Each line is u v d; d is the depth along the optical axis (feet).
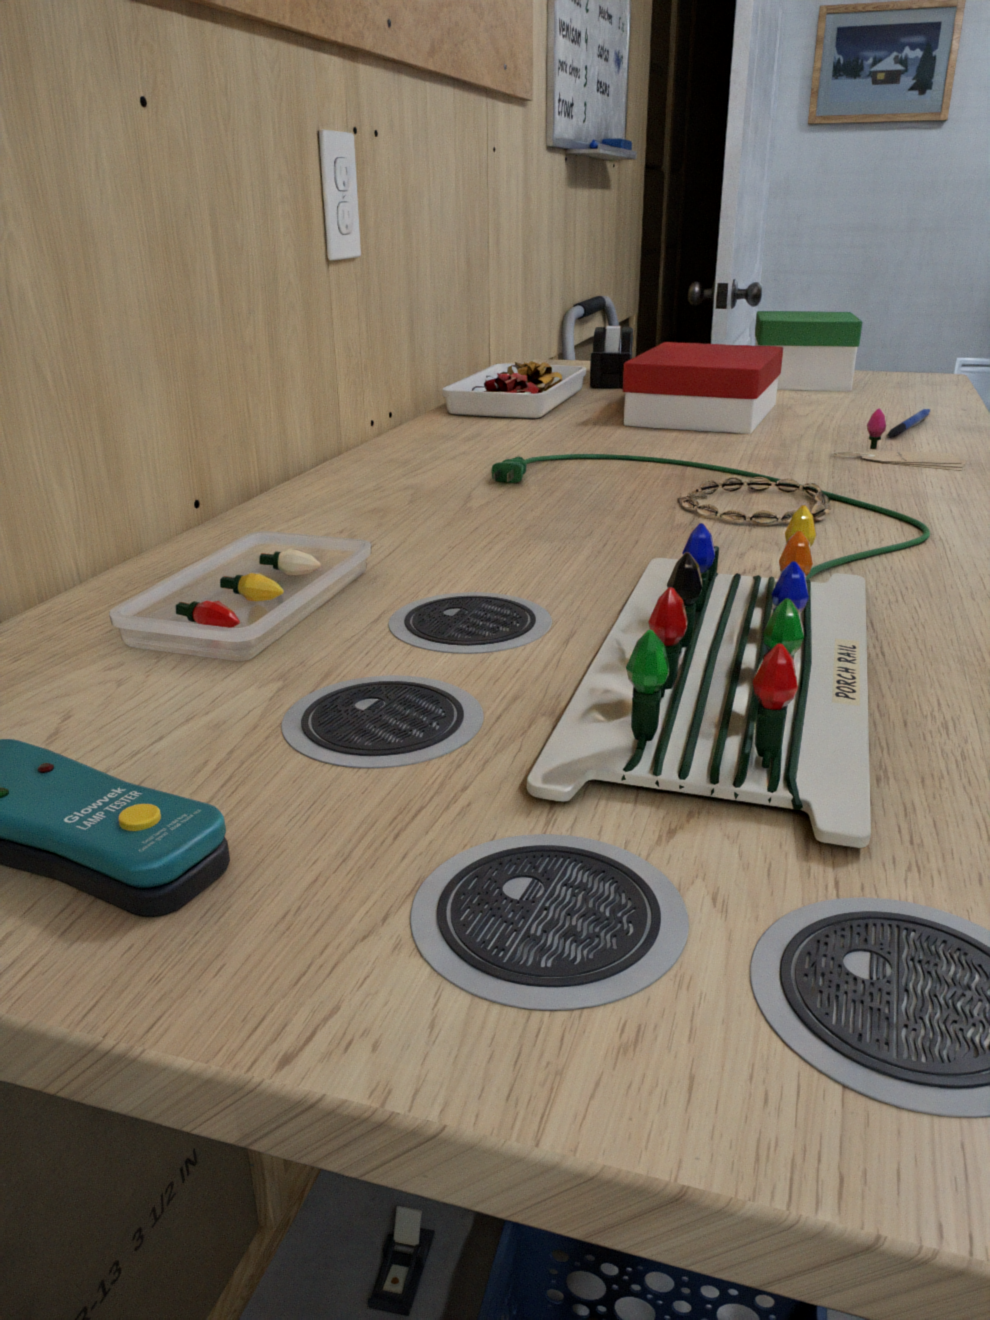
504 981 1.115
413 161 3.868
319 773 1.530
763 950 1.158
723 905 1.237
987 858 1.321
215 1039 1.045
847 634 1.914
